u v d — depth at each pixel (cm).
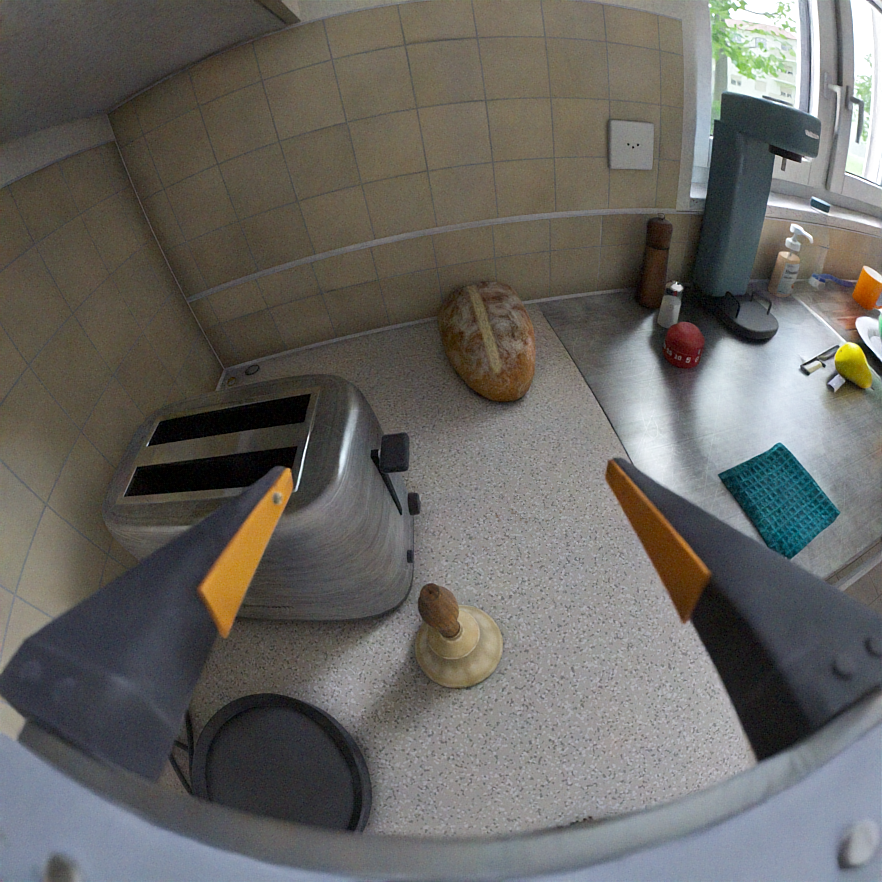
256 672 34.2
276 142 44.5
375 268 62.4
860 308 60.3
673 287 55.1
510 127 47.3
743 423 45.5
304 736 28.4
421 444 51.7
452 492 46.2
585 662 31.3
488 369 51.6
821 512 33.6
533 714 29.0
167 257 53.1
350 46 35.8
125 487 27.7
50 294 28.9
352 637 36.2
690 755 23.0
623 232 61.4
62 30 7.7
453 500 45.4
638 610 33.5
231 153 44.0
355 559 28.3
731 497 39.0
